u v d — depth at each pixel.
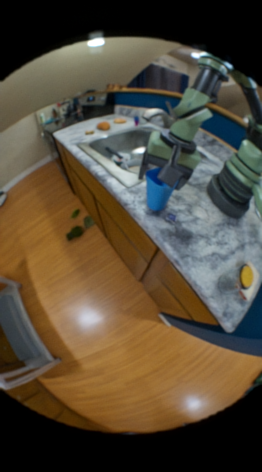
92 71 0.650
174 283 0.380
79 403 0.391
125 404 0.451
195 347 0.806
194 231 0.322
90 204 0.939
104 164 0.448
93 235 1.347
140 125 0.694
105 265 1.209
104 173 0.425
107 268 1.197
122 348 0.857
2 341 0.546
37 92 0.604
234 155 0.239
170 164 0.160
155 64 0.862
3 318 0.668
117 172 0.423
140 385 0.627
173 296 0.464
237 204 0.306
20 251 1.261
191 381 0.577
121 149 0.724
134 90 0.528
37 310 0.976
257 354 0.081
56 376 0.607
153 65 0.843
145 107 0.649
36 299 1.029
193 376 0.614
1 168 1.412
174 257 0.298
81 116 0.969
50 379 0.559
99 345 0.866
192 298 0.319
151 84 1.438
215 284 0.258
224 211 0.343
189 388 0.516
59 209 1.514
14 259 1.212
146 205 0.359
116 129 0.650
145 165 0.236
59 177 1.815
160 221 0.336
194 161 0.193
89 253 1.261
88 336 0.904
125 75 0.950
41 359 0.610
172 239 0.313
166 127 0.515
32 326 0.797
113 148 0.688
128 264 0.955
